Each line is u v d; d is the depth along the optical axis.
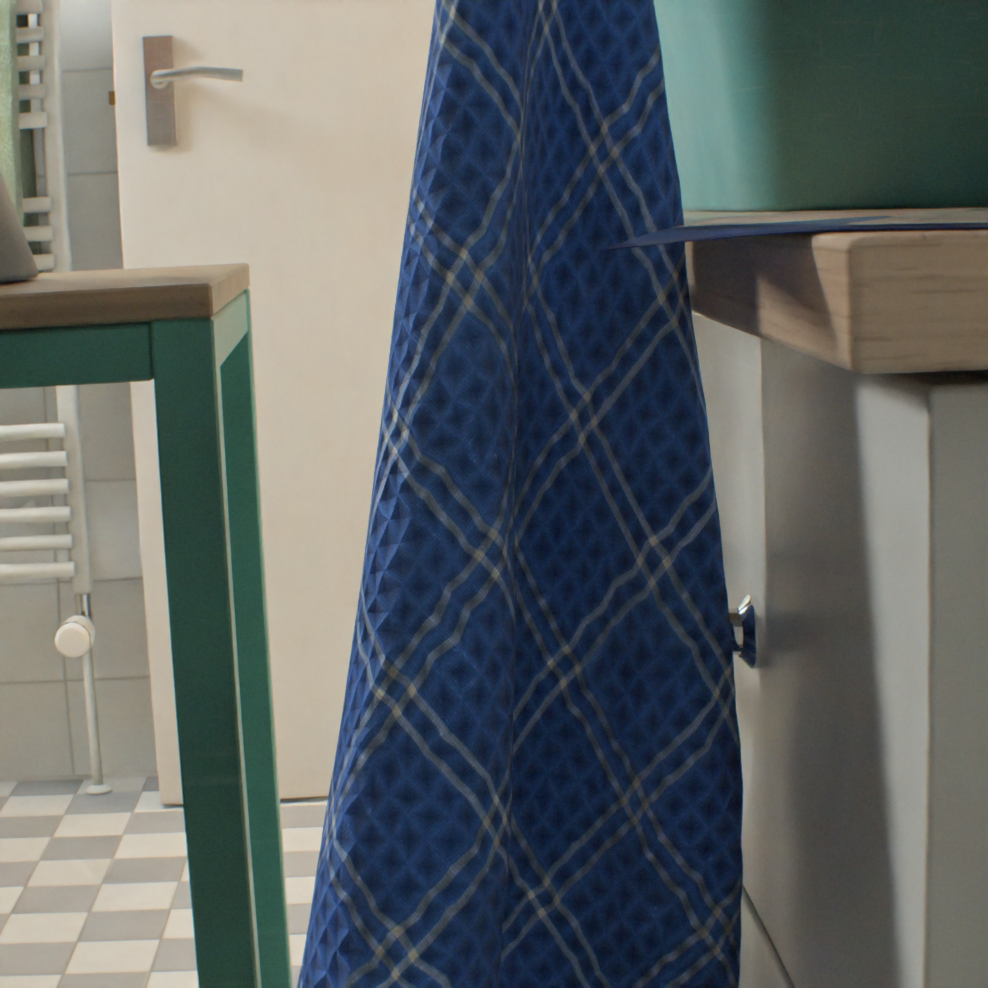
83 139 2.728
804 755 0.465
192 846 0.916
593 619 0.518
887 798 0.381
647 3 0.493
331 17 2.558
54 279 1.074
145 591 2.656
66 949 2.182
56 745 2.864
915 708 0.356
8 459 2.691
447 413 0.461
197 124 2.565
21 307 0.871
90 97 2.719
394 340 0.479
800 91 0.871
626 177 0.495
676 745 0.509
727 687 0.512
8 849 2.546
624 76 0.492
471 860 0.456
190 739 0.908
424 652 0.458
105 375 0.880
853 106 0.866
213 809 0.914
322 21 2.558
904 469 0.358
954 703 0.347
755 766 0.535
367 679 0.466
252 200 2.587
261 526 1.246
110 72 2.715
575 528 0.517
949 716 0.348
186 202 2.580
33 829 2.630
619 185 0.495
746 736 0.549
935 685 0.347
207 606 0.899
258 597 1.245
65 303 0.872
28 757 2.865
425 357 0.465
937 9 0.853
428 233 0.469
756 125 0.895
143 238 2.582
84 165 2.734
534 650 0.522
